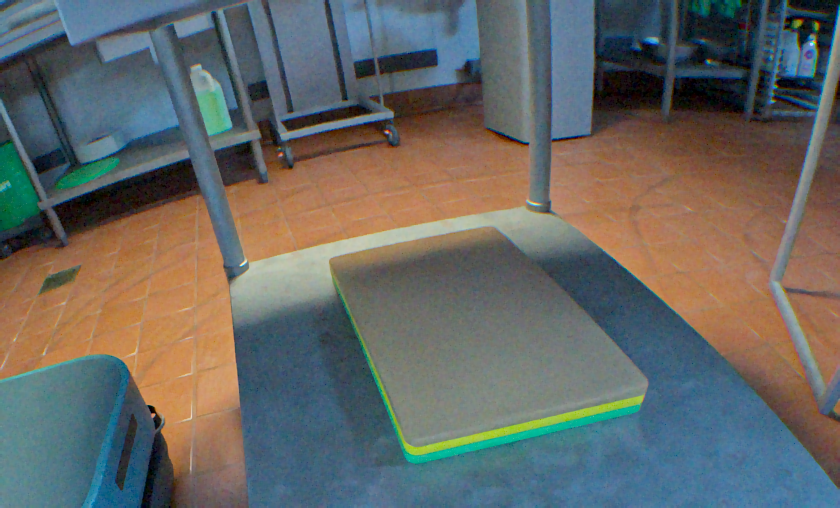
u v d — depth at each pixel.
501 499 0.499
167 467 0.934
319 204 1.740
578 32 1.426
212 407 1.120
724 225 1.138
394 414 0.573
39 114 2.283
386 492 0.543
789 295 0.896
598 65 2.021
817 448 0.647
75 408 0.790
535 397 0.522
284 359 0.737
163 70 0.683
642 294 0.645
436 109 2.371
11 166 2.041
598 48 1.954
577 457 0.503
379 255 0.798
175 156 1.913
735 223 1.134
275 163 2.215
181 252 1.740
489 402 0.534
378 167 1.888
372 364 0.646
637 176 1.435
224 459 1.009
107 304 1.613
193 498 0.966
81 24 0.226
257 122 2.425
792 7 1.385
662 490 0.448
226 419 1.084
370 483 0.556
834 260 0.928
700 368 0.529
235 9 1.997
